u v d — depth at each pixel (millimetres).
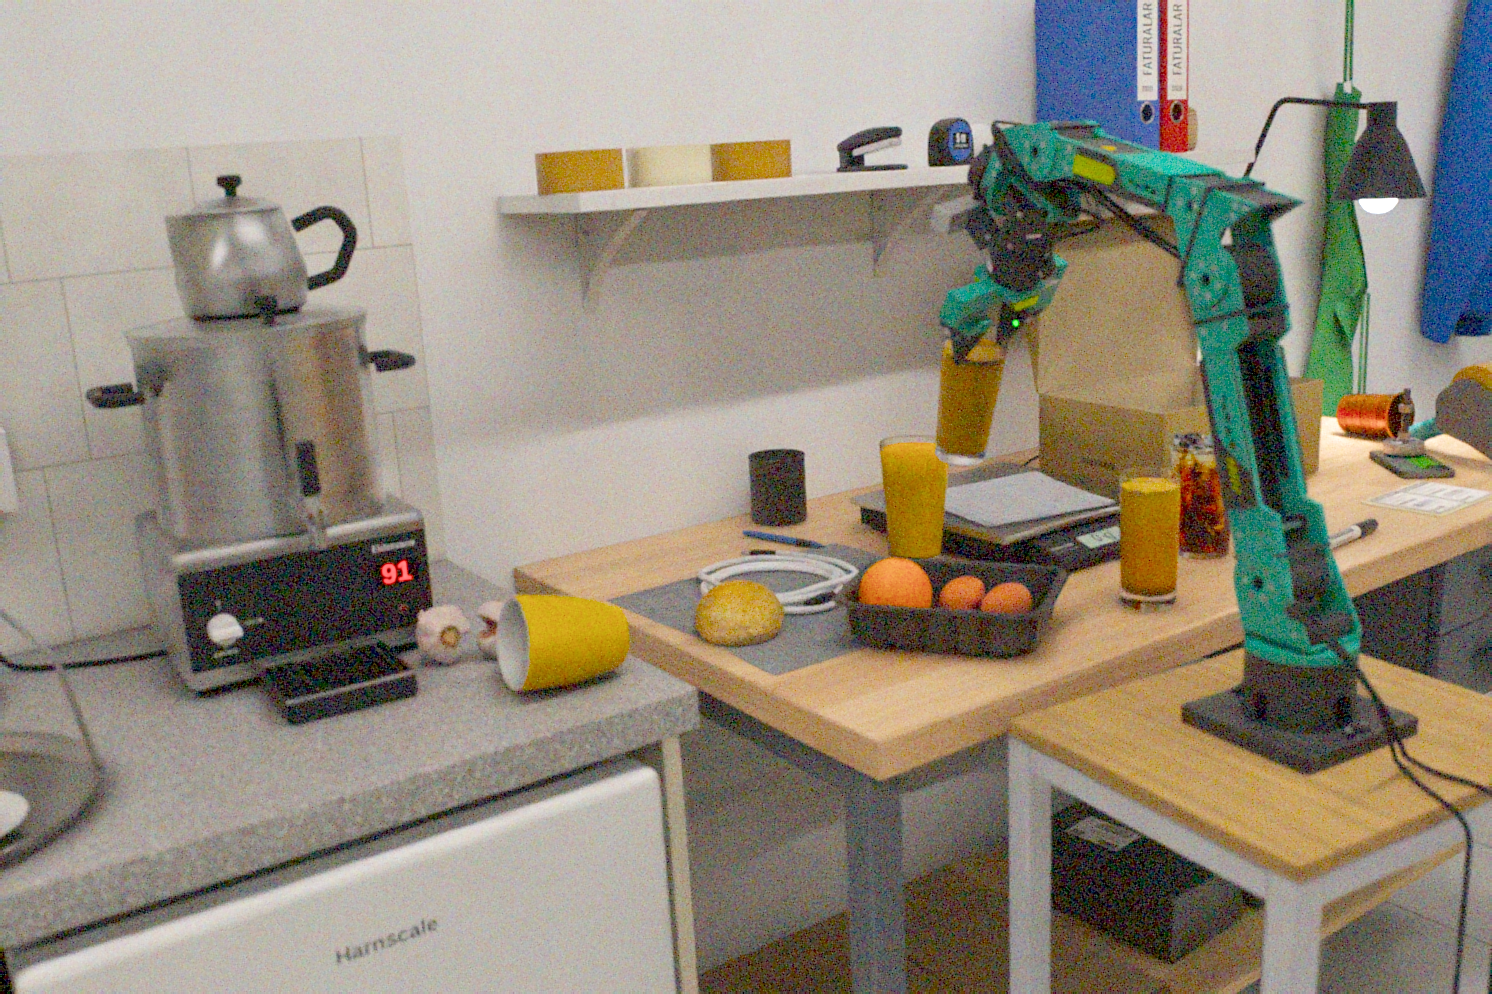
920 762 1249
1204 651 1468
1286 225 2654
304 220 1391
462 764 1155
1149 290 2170
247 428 1299
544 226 1768
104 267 1473
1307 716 1140
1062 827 2250
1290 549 1160
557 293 1794
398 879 1129
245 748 1201
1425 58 2837
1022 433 2330
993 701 1291
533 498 1825
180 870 1032
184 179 1504
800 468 1935
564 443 1837
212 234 1313
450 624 1365
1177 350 2202
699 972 2125
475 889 1173
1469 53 2792
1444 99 2902
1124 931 2101
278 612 1337
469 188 1702
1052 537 1691
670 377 1914
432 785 1142
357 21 1589
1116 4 2036
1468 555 1826
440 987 1169
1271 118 2371
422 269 1685
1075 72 2125
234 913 1057
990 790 2436
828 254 2034
